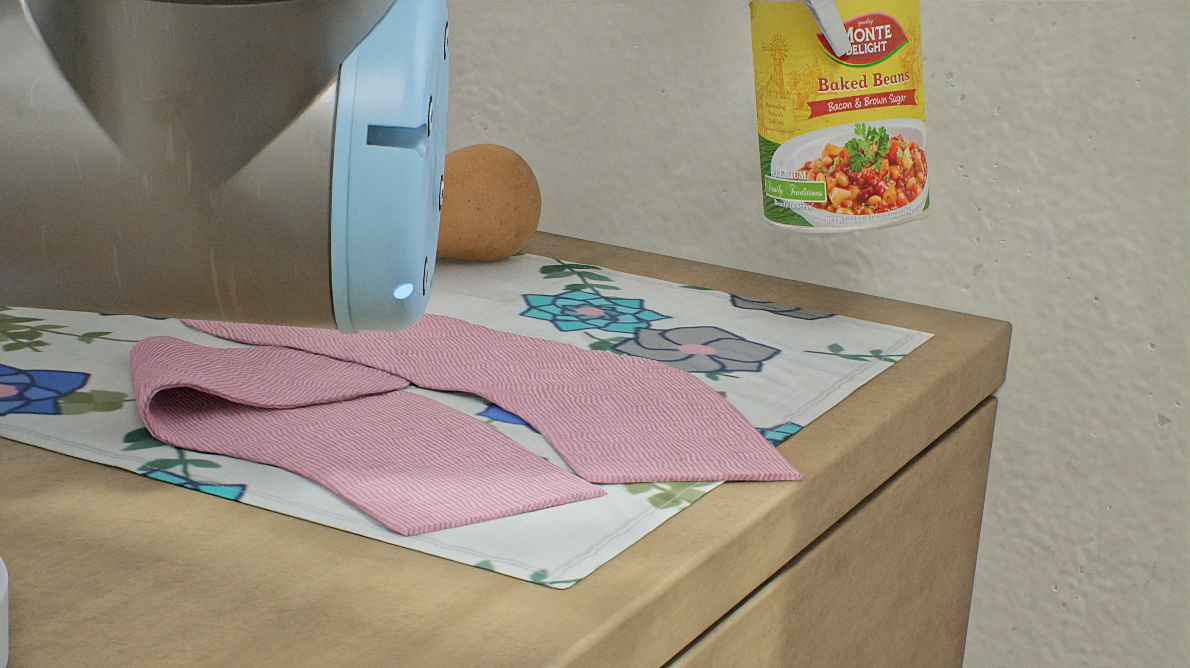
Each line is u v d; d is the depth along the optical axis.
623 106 1.090
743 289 1.039
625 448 0.788
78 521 0.690
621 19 1.080
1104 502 1.020
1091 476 1.020
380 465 0.749
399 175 0.484
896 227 1.037
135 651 0.600
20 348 0.858
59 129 0.481
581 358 0.892
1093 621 1.036
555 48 1.101
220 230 0.488
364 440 0.770
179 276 0.498
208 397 0.807
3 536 0.673
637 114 1.087
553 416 0.817
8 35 0.484
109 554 0.665
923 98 0.916
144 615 0.624
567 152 1.111
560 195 1.119
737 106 1.061
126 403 0.803
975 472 1.011
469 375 0.853
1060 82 0.984
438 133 0.532
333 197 0.483
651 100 1.082
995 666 1.065
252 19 0.465
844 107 0.891
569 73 1.100
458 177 1.011
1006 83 0.996
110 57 0.471
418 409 0.812
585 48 1.093
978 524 1.036
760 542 0.750
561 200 1.119
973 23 0.997
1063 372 1.014
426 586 0.660
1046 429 1.025
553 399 0.838
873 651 0.912
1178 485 1.001
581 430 0.804
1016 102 0.996
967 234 1.021
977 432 1.000
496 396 0.830
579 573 0.677
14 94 0.481
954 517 0.992
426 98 0.489
